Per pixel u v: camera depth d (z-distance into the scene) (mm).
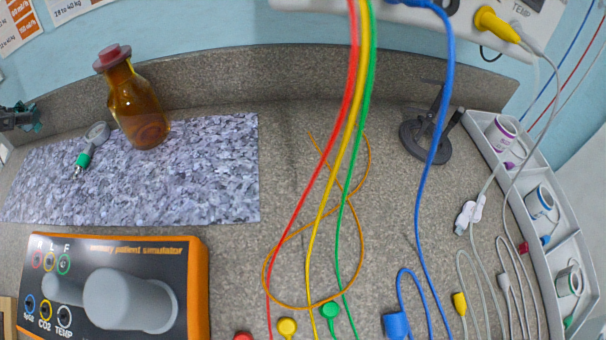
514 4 110
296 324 184
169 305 148
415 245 242
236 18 263
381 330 189
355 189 279
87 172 275
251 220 252
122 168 283
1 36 123
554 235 237
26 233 203
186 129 329
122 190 262
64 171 273
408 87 373
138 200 256
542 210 232
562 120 488
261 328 189
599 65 247
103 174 275
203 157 299
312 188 282
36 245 159
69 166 280
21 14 123
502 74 355
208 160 297
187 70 302
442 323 188
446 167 313
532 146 341
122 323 93
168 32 258
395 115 373
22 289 124
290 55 308
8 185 245
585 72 290
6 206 217
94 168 280
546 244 229
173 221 245
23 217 214
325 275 223
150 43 264
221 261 225
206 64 300
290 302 206
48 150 299
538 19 114
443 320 190
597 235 315
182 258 180
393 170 304
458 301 192
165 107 350
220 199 265
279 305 204
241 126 335
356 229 253
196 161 295
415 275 218
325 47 303
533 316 172
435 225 257
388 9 136
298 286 215
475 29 142
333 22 283
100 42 234
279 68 325
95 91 284
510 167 303
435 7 88
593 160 344
